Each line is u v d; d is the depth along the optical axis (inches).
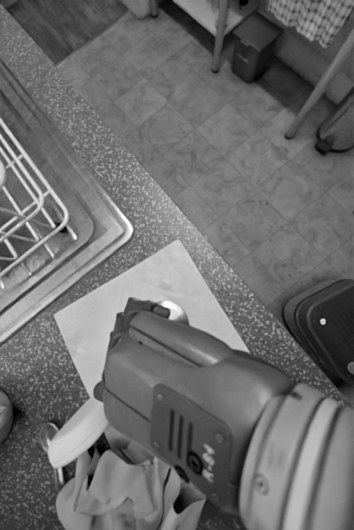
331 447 2.15
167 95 53.46
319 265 43.08
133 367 4.00
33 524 9.04
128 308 5.36
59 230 10.26
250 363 3.41
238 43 45.70
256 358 3.60
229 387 3.14
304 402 2.67
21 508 9.20
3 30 13.91
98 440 9.30
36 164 12.15
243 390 3.05
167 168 50.22
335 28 29.68
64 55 59.18
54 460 5.71
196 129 51.04
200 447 3.00
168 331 4.08
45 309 10.48
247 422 2.79
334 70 32.75
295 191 46.04
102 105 55.11
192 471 3.11
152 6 55.51
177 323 4.31
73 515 7.09
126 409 4.05
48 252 11.09
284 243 44.53
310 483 2.04
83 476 7.48
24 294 10.75
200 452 3.00
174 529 6.22
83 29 59.96
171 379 3.60
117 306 10.13
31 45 13.44
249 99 50.80
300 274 43.20
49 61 13.07
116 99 54.93
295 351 9.02
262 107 50.10
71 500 7.30
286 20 33.45
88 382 9.71
